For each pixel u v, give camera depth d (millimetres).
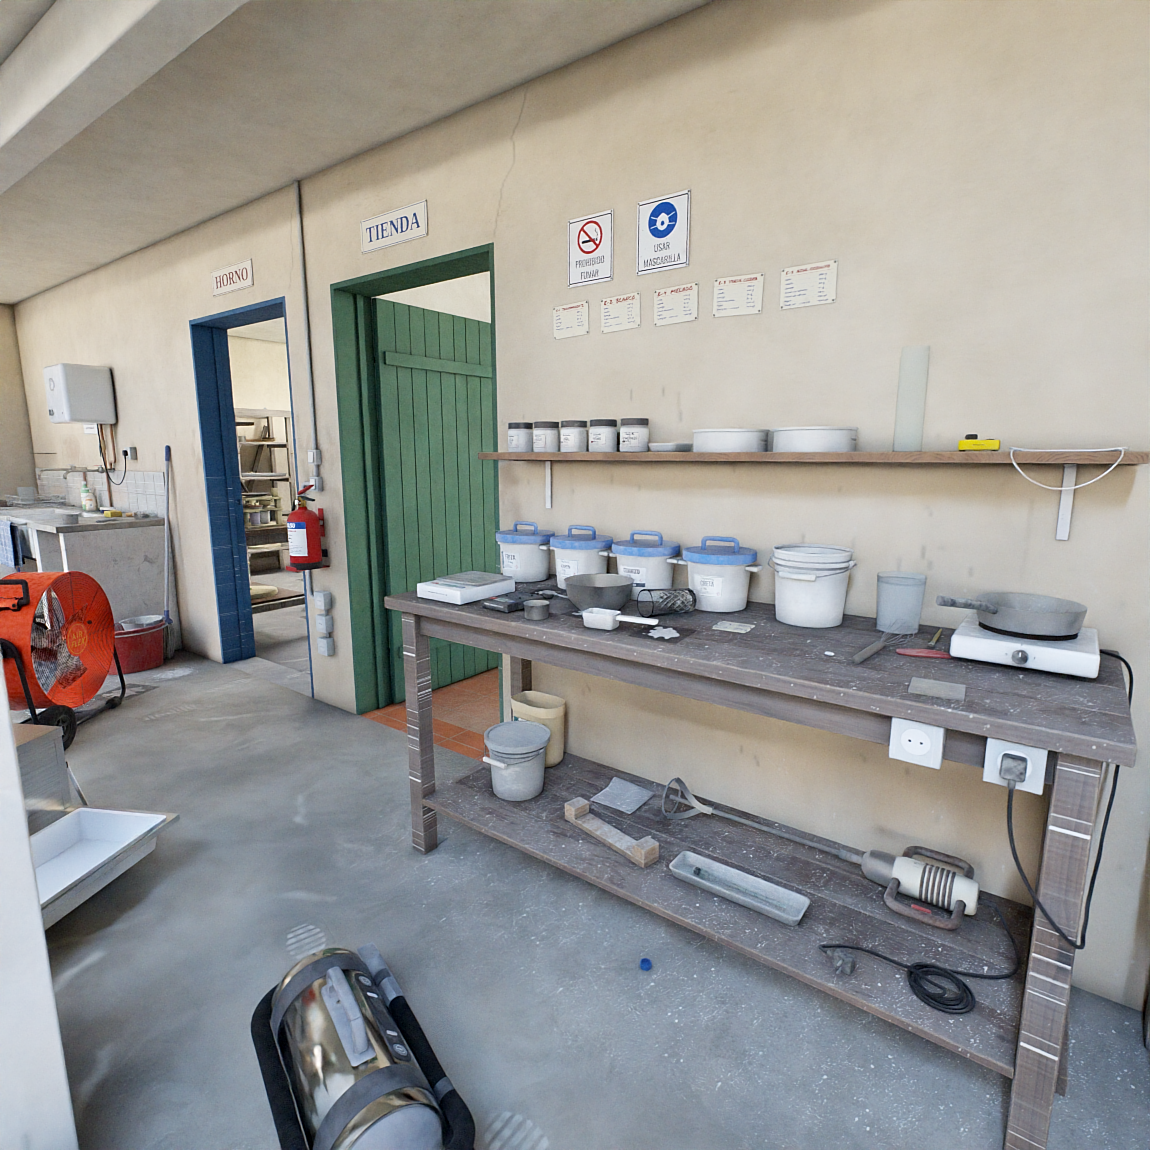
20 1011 977
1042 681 1290
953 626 1691
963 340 1592
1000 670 1356
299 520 3155
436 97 2322
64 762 2200
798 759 1989
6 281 4797
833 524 1833
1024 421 1543
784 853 1851
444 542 3632
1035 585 1575
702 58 1868
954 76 1531
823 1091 1372
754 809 2100
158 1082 1391
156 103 2362
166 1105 1342
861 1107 1338
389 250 2739
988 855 1717
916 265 1629
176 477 4192
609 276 2138
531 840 1913
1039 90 1445
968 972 1417
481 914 1899
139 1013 1562
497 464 2547
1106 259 1418
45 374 4478
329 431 3161
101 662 3443
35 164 2370
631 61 1995
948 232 1580
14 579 2863
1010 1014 1320
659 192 2000
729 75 1830
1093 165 1410
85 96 1919
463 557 3758
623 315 2128
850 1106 1340
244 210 3326
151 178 3004
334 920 1873
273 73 2176
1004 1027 1289
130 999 1603
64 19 1805
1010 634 1386
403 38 1992
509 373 2448
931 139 1574
